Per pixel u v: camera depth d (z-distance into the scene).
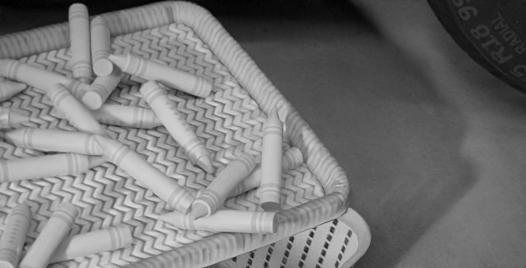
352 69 1.349
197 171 0.984
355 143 1.267
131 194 0.953
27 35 1.038
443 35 1.425
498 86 1.378
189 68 1.068
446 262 1.175
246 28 1.364
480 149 1.298
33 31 1.043
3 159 0.953
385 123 1.298
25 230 0.883
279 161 0.967
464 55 1.406
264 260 1.082
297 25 1.385
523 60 1.254
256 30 1.365
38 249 0.858
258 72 1.061
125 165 0.919
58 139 0.943
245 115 1.040
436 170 1.262
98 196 0.945
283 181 0.995
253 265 1.094
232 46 1.081
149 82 0.995
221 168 0.992
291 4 1.410
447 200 1.234
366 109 1.307
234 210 0.920
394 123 1.300
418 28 1.425
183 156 0.993
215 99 1.048
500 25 1.213
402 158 1.265
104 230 0.901
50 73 1.003
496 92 1.370
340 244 1.012
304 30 1.381
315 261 1.041
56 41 1.053
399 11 1.441
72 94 0.975
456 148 1.292
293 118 1.030
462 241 1.198
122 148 0.920
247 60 1.069
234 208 0.963
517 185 1.270
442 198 1.235
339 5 1.426
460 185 1.253
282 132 0.983
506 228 1.223
